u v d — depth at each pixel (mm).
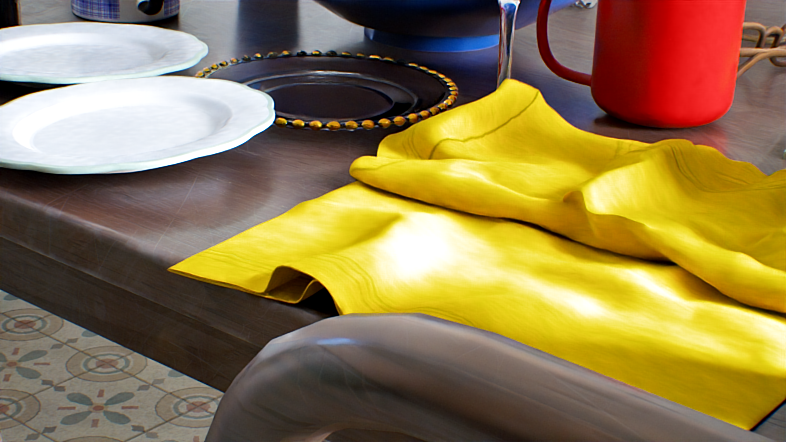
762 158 840
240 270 655
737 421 539
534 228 706
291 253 675
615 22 867
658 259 673
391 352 326
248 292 638
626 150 836
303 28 1094
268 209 734
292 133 853
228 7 1151
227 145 753
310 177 782
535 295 623
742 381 566
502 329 601
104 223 709
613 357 580
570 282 649
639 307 625
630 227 667
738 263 634
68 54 969
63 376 2195
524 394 304
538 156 818
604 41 880
